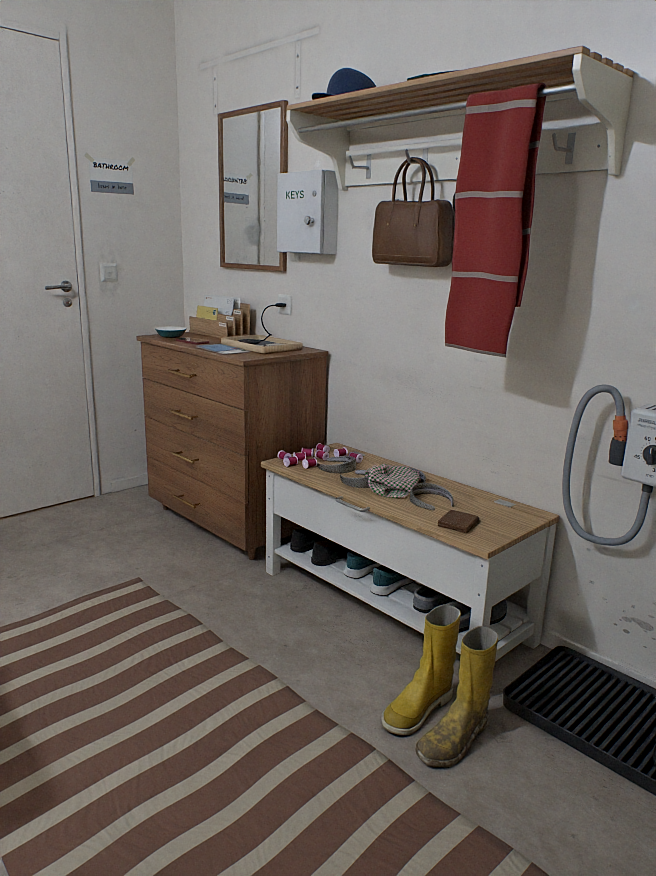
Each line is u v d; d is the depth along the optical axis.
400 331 2.367
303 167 2.579
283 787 1.541
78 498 3.213
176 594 2.385
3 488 2.949
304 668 1.988
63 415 3.066
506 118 1.659
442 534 1.849
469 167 1.756
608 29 1.686
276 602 2.352
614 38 1.679
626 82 1.640
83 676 1.913
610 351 1.828
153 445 2.985
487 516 1.984
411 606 2.140
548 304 1.937
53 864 1.330
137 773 1.569
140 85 2.979
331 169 2.473
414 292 2.290
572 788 1.571
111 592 2.366
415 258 2.118
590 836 1.443
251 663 1.988
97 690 1.855
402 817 1.465
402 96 1.939
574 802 1.531
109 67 2.868
